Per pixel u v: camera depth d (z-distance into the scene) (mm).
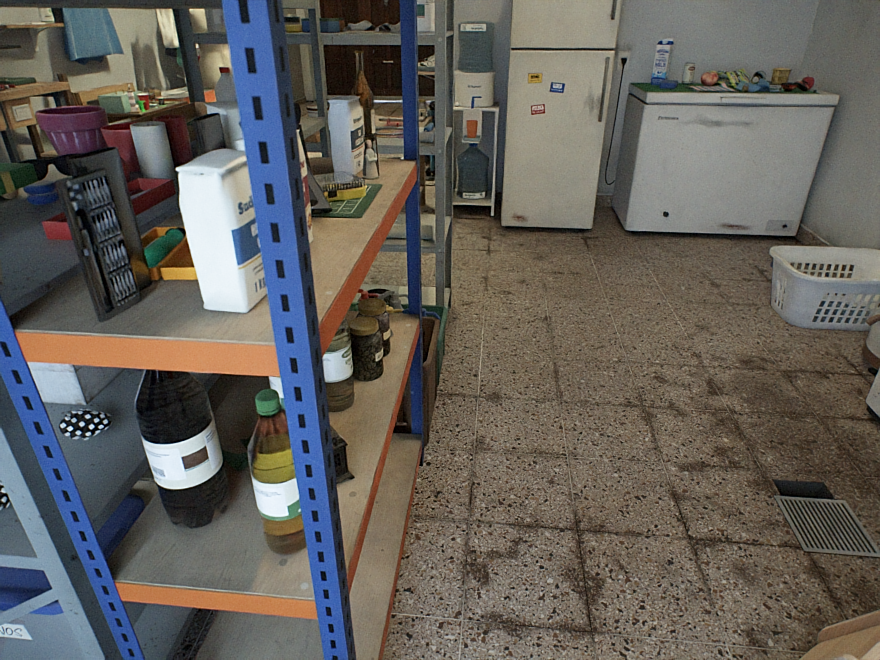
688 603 1396
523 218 3692
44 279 793
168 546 905
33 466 776
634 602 1398
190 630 1336
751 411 2066
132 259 719
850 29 3193
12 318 675
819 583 1444
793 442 1918
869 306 2756
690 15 3632
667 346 2469
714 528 1599
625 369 2310
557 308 2786
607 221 3943
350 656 893
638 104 3463
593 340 2514
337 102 1190
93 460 1027
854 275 2778
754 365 2335
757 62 3716
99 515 919
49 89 3294
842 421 2016
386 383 1302
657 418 2031
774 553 1525
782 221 3525
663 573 1471
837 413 2056
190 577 856
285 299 591
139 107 4336
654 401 2120
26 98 3179
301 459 693
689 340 2516
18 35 3686
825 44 3434
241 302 677
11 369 673
